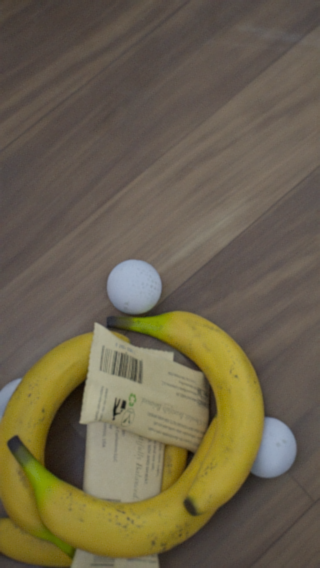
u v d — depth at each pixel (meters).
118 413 0.509
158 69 0.704
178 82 0.700
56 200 0.671
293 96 0.696
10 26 0.716
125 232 0.663
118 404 0.507
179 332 0.614
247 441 0.552
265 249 0.659
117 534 0.516
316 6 0.719
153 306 0.646
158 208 0.669
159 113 0.693
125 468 0.562
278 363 0.633
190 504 0.534
